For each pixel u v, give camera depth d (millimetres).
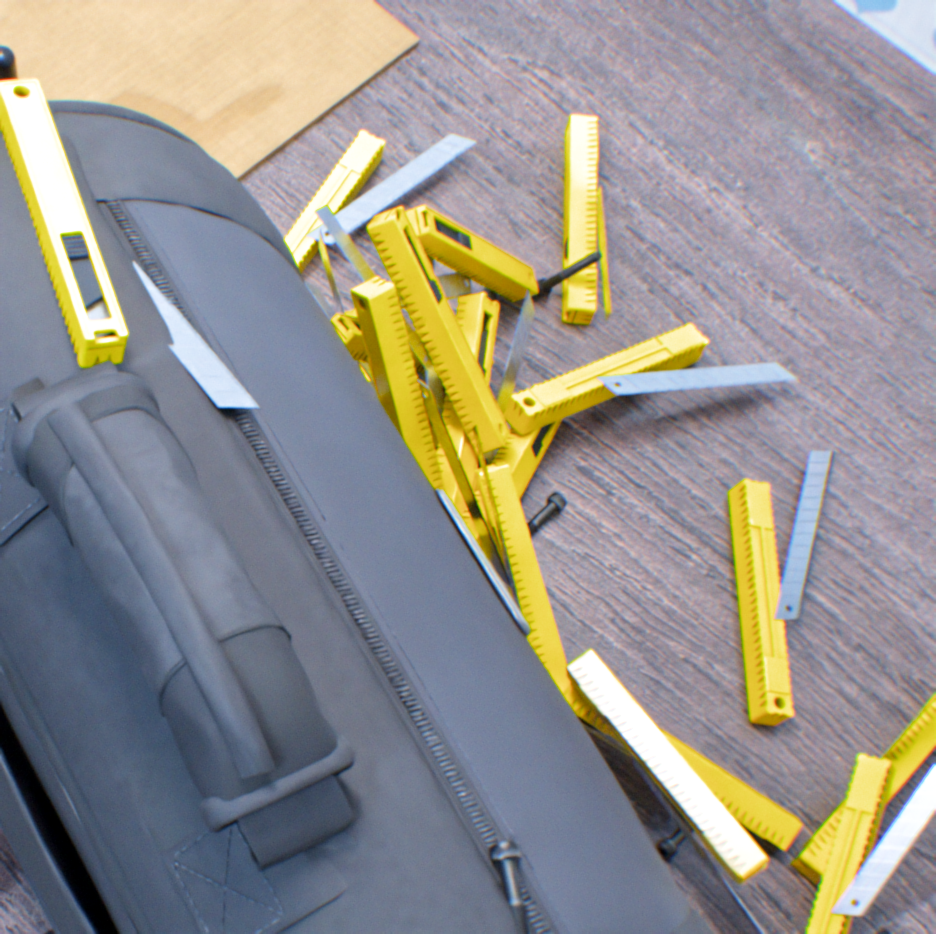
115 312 632
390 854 579
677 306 982
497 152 1016
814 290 987
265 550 616
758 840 875
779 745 893
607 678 850
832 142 1023
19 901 860
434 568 646
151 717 606
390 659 608
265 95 1023
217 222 697
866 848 845
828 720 898
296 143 1017
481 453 837
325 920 575
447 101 1029
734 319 980
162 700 565
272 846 568
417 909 573
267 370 659
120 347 631
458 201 1004
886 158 1020
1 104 679
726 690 903
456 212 1002
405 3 1053
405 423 861
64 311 642
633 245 996
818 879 861
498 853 580
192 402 636
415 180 992
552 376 965
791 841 875
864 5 1046
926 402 963
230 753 553
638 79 1036
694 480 945
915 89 1037
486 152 1016
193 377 641
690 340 956
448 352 881
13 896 861
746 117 1028
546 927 576
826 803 882
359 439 665
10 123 672
